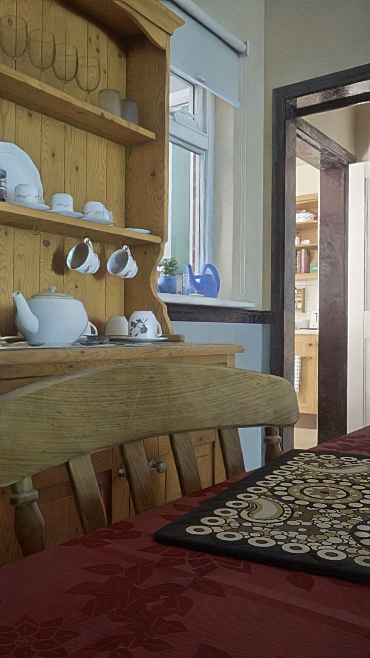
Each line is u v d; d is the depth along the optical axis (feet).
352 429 12.279
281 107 9.028
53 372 3.795
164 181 6.096
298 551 1.158
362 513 1.411
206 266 8.148
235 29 8.533
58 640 0.844
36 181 5.364
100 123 5.696
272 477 1.750
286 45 9.020
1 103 5.096
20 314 3.880
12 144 5.142
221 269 8.607
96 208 5.441
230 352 5.472
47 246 5.526
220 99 8.639
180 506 1.495
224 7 8.283
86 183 5.941
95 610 0.935
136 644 0.835
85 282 5.938
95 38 6.031
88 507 1.833
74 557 1.153
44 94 5.008
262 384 2.570
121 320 5.735
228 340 8.422
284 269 9.011
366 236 12.159
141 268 6.272
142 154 6.275
